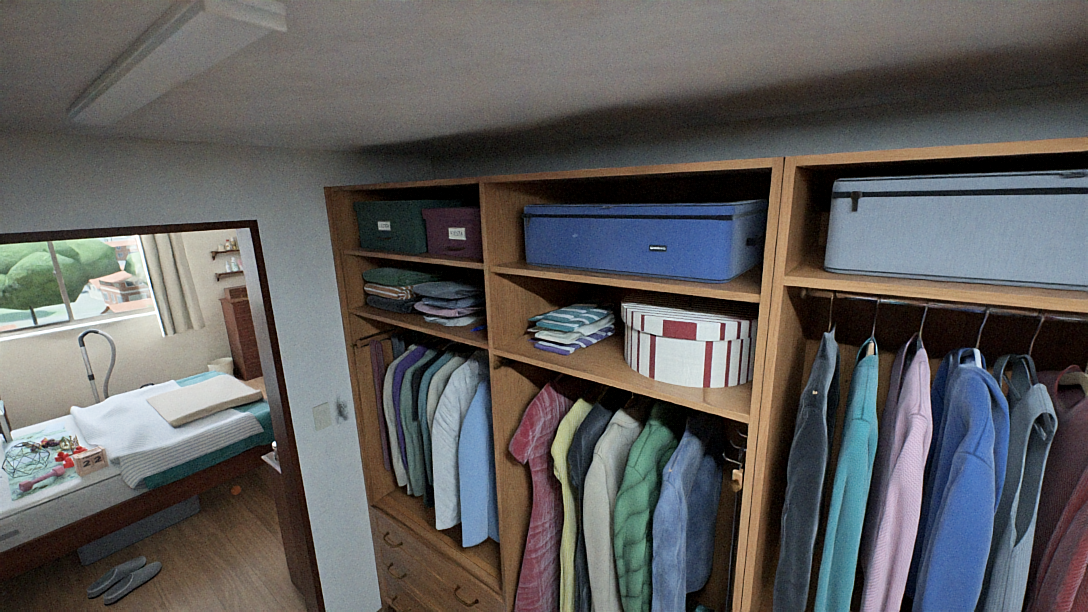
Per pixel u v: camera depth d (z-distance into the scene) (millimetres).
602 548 1332
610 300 1747
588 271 1191
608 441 1305
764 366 900
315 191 1807
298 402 1854
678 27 561
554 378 1691
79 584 2526
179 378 5107
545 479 1533
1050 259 668
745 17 535
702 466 1441
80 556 2631
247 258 1708
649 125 1391
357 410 2052
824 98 1040
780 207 818
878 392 1260
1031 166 996
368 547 2222
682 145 1467
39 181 1213
